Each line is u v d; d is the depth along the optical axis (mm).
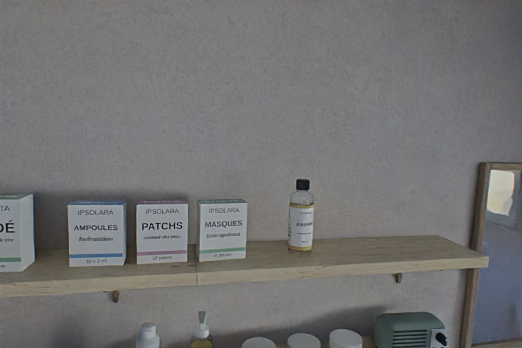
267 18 933
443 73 1069
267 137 972
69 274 743
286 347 1044
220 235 844
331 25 974
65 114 855
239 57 929
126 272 763
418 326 994
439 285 1161
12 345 892
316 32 967
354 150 1035
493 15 1082
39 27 821
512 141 1155
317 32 967
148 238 808
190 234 958
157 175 920
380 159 1057
